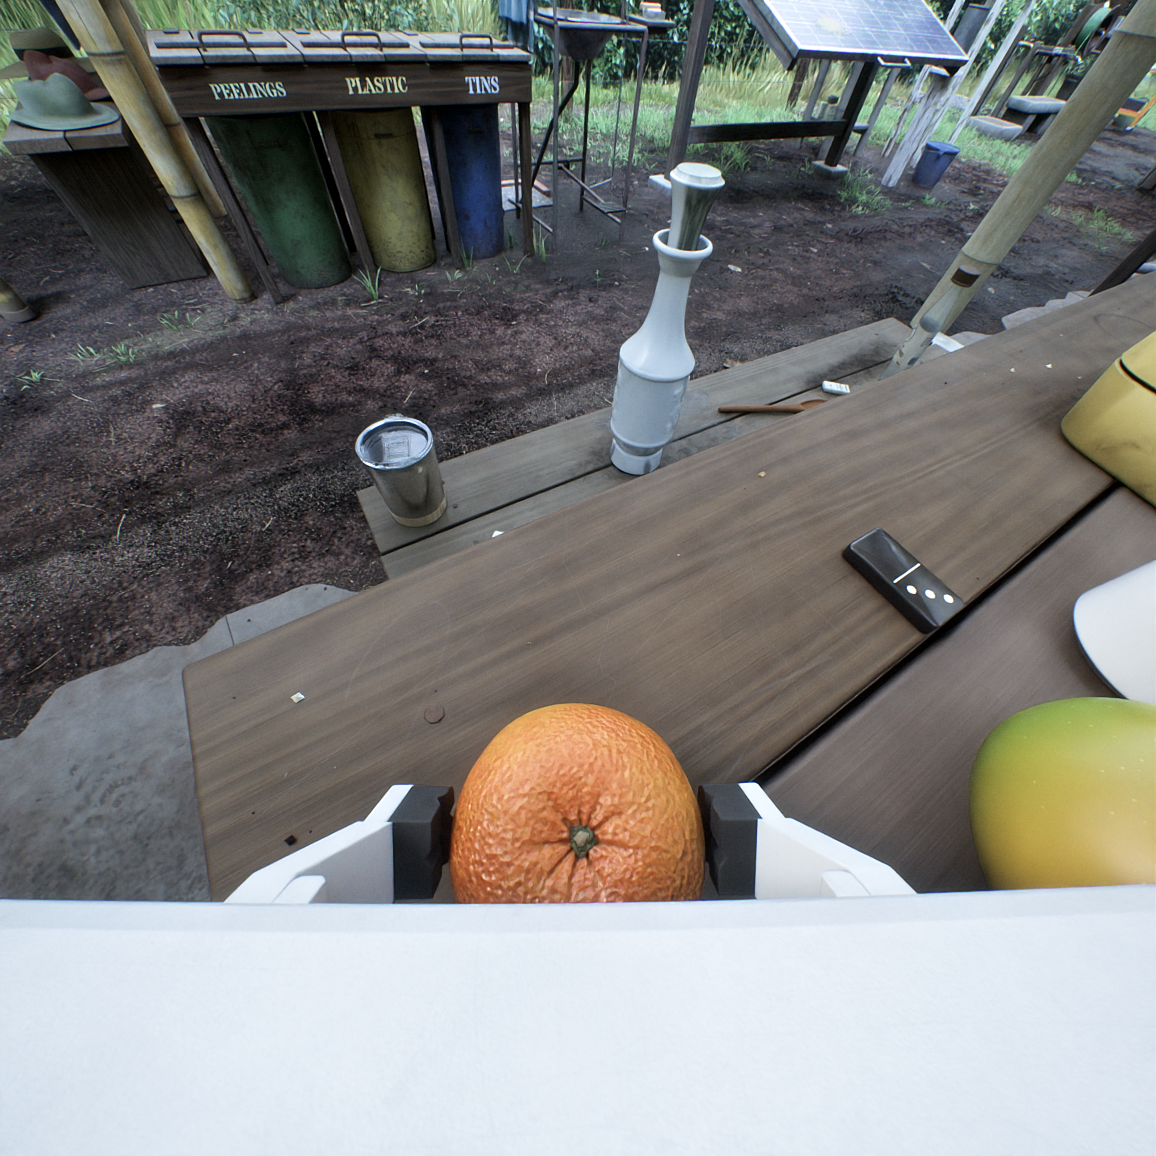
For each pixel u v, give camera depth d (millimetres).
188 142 1771
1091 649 164
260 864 116
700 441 682
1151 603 148
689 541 189
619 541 186
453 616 161
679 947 50
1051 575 197
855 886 69
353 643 152
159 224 1500
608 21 1656
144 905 55
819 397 777
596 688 151
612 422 584
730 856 90
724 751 142
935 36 2267
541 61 4173
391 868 88
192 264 1624
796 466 222
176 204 1320
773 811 92
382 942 50
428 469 484
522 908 57
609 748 94
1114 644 156
